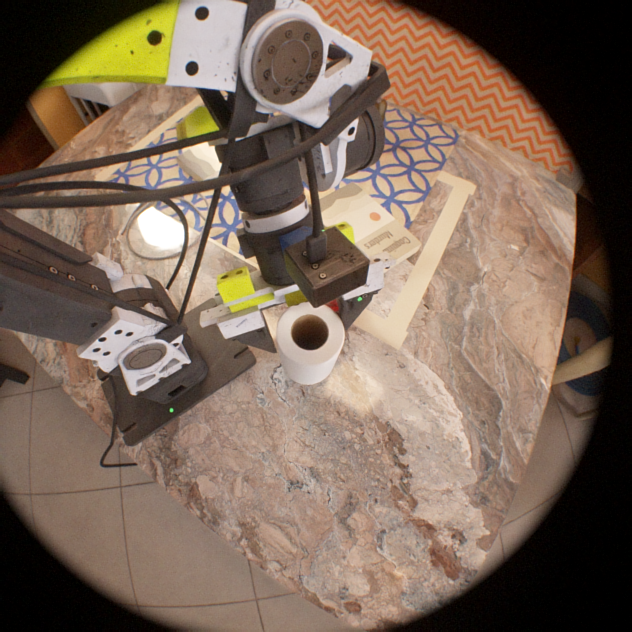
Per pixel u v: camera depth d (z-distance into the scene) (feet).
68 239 1.766
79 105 3.985
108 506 3.262
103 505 3.267
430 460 1.139
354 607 0.929
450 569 0.954
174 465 1.188
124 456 3.515
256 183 0.673
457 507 1.054
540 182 1.771
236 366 1.321
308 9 0.385
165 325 0.866
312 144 0.452
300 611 2.718
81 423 3.710
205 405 1.289
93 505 3.267
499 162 1.858
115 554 3.019
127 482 3.381
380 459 1.156
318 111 0.538
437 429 1.188
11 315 0.505
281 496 1.120
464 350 1.323
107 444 3.584
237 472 1.167
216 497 1.129
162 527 3.155
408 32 1.679
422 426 1.198
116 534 3.122
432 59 1.751
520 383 1.238
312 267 0.587
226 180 0.395
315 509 1.093
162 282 1.576
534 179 1.783
